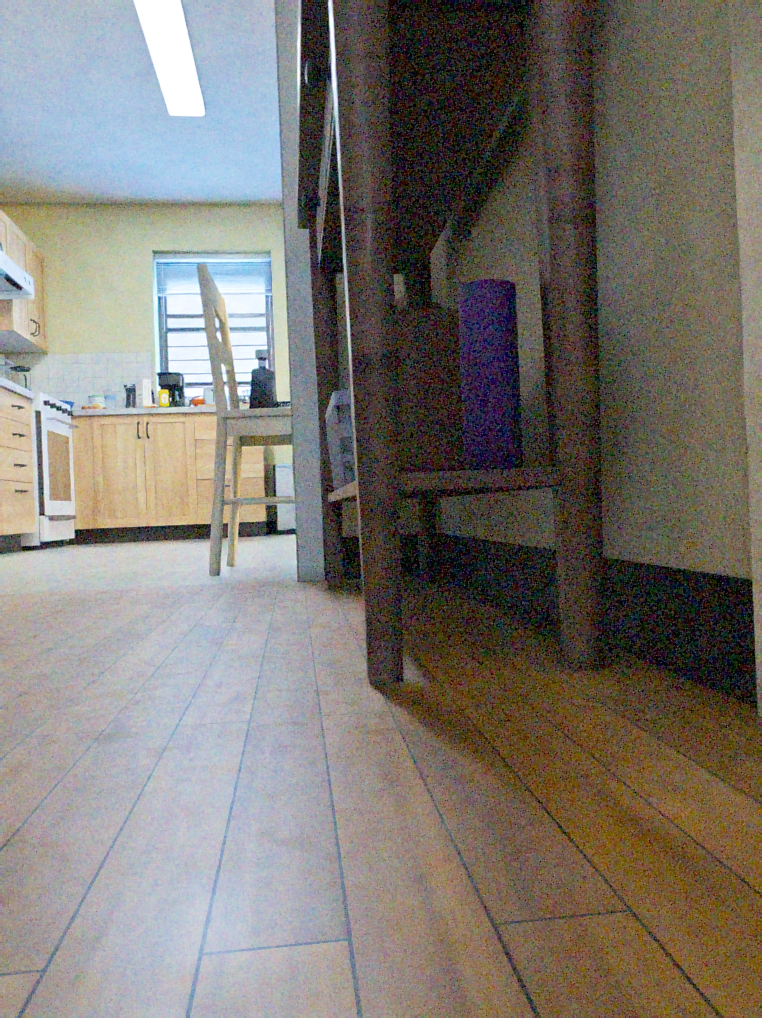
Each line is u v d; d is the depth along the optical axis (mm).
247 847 391
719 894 326
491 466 833
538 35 764
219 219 6017
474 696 679
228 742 572
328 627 1110
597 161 870
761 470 566
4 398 4098
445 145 1090
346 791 463
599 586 765
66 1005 269
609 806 424
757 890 328
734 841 376
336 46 732
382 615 741
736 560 627
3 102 4434
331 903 332
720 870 347
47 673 858
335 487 1561
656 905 320
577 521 762
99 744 580
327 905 330
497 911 320
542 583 1116
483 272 1389
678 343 706
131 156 5160
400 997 266
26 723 649
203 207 6004
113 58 4052
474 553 1533
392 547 742
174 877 362
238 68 4190
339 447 1292
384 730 586
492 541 1390
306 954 295
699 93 655
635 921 308
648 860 359
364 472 738
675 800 429
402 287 1885
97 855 389
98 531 5383
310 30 996
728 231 620
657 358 748
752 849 366
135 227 5946
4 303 5093
